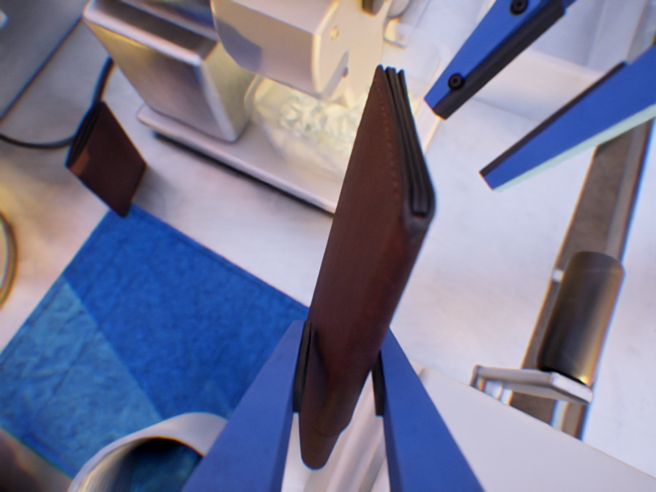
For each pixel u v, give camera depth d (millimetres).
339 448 255
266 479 68
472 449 147
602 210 1360
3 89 463
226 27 239
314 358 122
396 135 82
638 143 490
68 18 499
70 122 475
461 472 71
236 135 422
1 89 461
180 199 450
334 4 222
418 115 445
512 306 419
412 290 423
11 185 454
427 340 409
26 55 471
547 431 149
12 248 429
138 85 397
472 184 455
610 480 145
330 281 114
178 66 324
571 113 79
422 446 76
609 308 187
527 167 84
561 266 1308
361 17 273
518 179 88
